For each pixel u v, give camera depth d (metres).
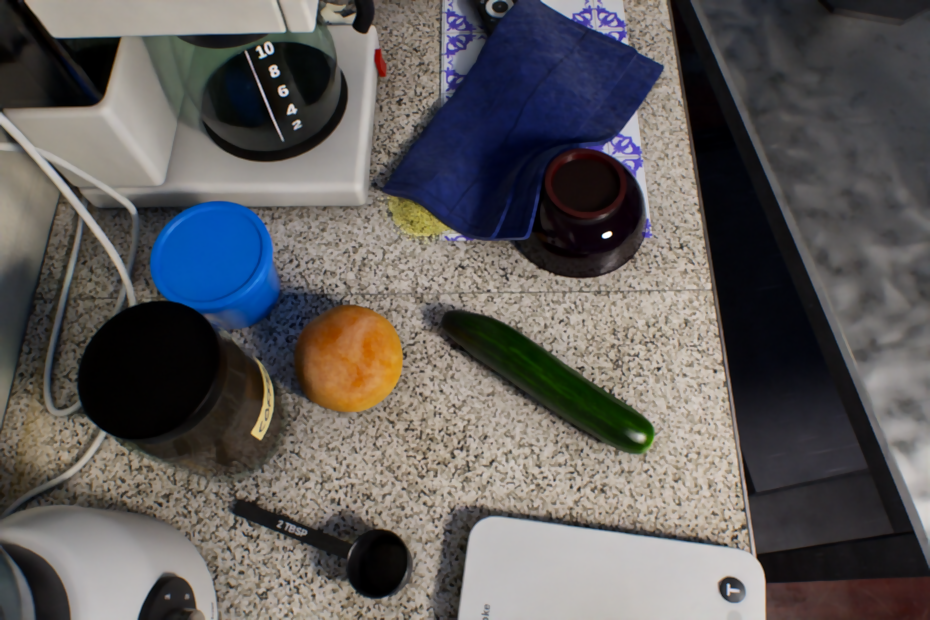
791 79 0.815
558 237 0.584
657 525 0.532
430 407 0.574
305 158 0.624
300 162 0.623
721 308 1.309
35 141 0.551
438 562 0.528
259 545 0.536
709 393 0.570
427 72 0.707
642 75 0.690
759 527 1.252
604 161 0.592
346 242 0.635
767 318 1.298
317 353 0.539
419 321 0.603
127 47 0.546
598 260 0.592
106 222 0.652
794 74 0.818
